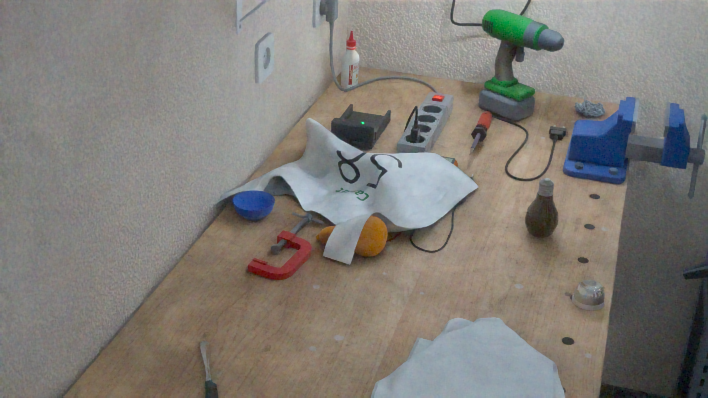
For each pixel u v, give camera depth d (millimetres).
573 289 1658
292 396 1397
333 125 2080
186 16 1591
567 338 1539
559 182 1988
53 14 1226
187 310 1563
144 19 1456
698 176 2414
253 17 1873
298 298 1604
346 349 1494
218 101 1778
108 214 1451
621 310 2630
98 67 1352
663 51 2308
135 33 1437
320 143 1963
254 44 1901
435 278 1670
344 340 1513
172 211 1666
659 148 2000
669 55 2308
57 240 1325
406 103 2298
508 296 1633
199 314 1556
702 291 2523
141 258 1582
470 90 2380
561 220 1857
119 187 1469
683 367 2632
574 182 1991
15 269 1240
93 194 1398
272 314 1563
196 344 1490
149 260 1612
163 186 1616
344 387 1418
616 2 2290
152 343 1488
